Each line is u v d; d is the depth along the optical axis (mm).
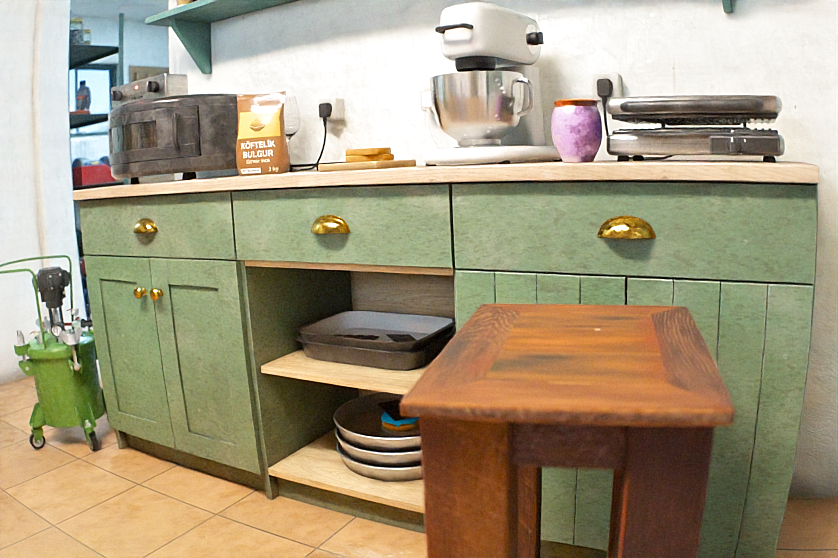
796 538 1317
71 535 1477
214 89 2178
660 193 1111
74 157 5365
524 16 1456
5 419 2257
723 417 590
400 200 1355
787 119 1386
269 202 1518
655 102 1148
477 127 1354
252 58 2078
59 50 2807
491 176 1232
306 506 1693
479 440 677
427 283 1899
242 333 1634
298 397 1819
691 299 1117
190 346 1750
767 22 1360
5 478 1753
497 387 700
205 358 1729
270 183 1480
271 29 2023
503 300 1287
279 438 1750
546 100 1659
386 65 1855
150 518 1606
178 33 2020
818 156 1365
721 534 1151
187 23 2041
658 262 1134
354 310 1927
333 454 1791
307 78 1989
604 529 1267
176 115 1648
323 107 1900
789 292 1031
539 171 1186
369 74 1885
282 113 1620
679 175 1071
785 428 1066
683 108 1126
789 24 1334
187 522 1596
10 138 2671
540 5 1617
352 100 1928
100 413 2107
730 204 1057
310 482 1644
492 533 693
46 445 2042
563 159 1251
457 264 1320
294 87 2018
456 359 806
